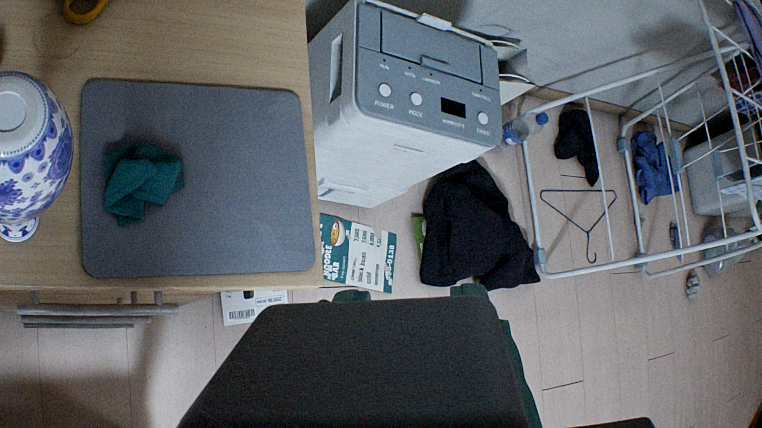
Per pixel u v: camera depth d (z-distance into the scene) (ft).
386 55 3.295
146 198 1.751
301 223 1.992
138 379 3.905
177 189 1.818
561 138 6.244
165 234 1.788
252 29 2.083
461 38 3.650
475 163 5.335
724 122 7.252
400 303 0.258
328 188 4.412
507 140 5.487
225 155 1.926
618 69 5.604
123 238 1.729
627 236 6.439
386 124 3.265
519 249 4.949
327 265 4.698
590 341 5.826
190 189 1.852
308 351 0.217
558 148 6.055
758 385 7.845
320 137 3.568
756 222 2.542
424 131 3.343
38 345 3.656
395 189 4.338
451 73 3.487
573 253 5.956
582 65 5.513
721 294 7.325
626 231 6.448
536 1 4.354
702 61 5.336
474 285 0.605
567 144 6.060
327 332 0.233
